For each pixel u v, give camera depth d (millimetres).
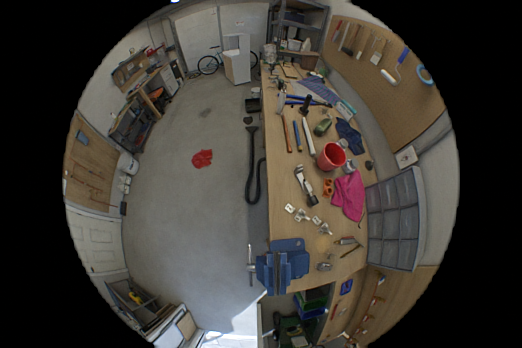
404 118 222
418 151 185
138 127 1497
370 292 282
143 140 1468
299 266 304
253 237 1216
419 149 177
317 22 399
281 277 251
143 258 964
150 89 1465
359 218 420
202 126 1650
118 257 695
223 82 2086
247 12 773
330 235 402
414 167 183
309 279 345
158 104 1504
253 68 2362
